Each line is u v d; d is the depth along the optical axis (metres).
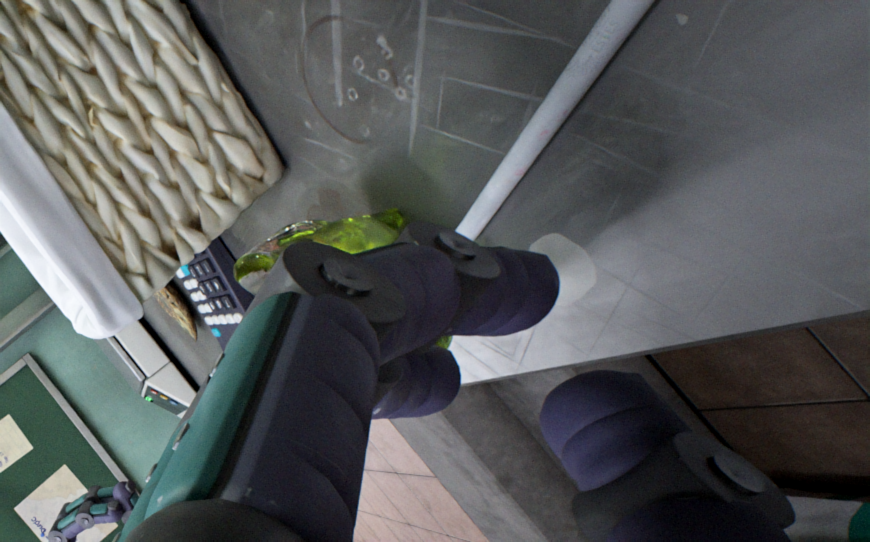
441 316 0.058
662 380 1.297
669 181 0.169
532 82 0.183
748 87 0.140
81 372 1.439
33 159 0.306
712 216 0.165
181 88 0.314
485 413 1.615
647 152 0.168
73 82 0.306
